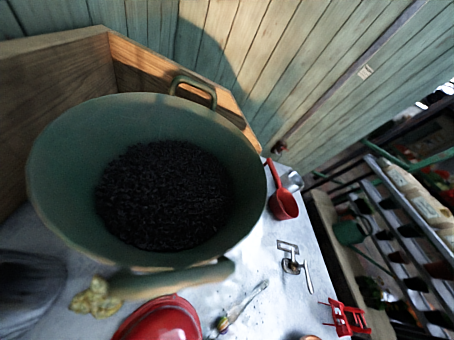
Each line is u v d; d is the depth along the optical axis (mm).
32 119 167
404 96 876
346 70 764
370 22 618
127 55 262
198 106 296
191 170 307
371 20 614
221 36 654
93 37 214
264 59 725
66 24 194
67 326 150
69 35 186
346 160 1945
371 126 1053
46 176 130
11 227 171
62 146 155
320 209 1430
